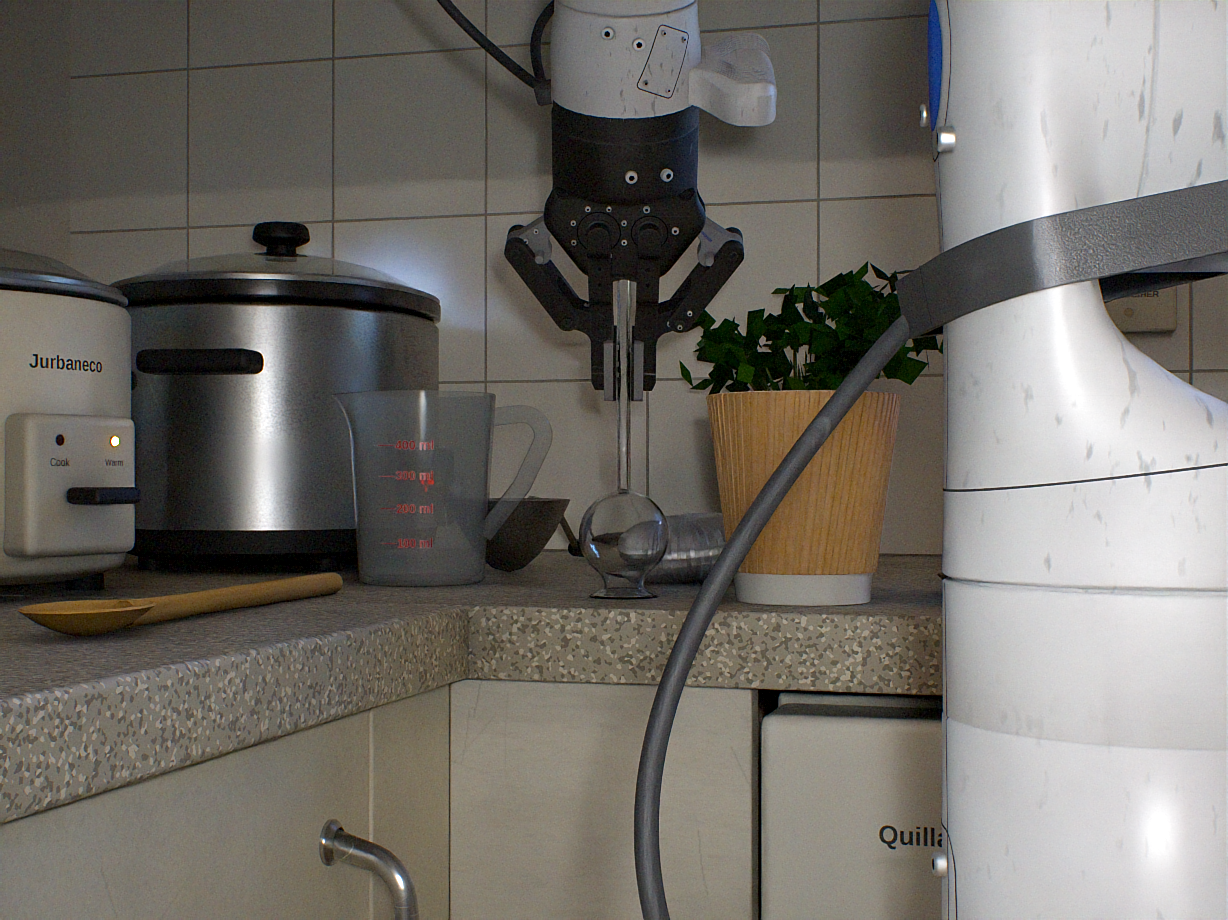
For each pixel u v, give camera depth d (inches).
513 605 35.23
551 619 34.70
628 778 35.06
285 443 46.10
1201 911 13.08
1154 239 13.15
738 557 15.07
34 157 66.41
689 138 33.96
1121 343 13.46
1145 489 13.14
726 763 34.49
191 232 64.15
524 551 46.30
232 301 46.01
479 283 60.96
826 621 33.15
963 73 13.98
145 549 46.76
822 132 57.58
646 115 33.04
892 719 33.13
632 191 33.78
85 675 22.97
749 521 15.16
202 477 45.95
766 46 34.72
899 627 32.76
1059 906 13.50
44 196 66.28
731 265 35.62
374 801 32.52
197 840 26.28
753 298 58.21
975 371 14.01
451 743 36.14
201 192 64.04
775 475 15.31
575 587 40.83
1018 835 13.78
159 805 25.24
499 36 60.79
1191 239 13.17
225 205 63.76
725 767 34.50
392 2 61.94
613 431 59.55
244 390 45.90
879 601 36.41
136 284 46.77
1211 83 13.20
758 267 58.16
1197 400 13.47
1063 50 13.19
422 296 50.28
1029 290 13.20
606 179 33.69
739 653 33.62
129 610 28.06
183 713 24.37
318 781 30.25
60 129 66.09
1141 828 13.18
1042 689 13.61
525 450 60.45
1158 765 13.15
